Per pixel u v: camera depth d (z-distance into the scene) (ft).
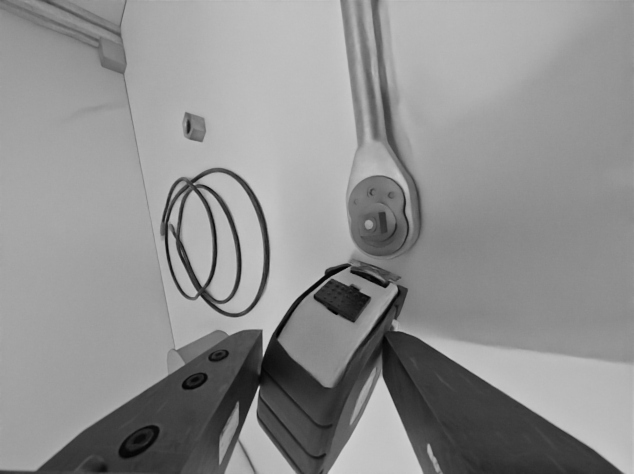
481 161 0.330
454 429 0.178
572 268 0.285
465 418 0.188
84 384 1.212
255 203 0.689
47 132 1.196
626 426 0.272
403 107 0.390
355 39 0.359
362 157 0.383
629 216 0.251
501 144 0.313
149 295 1.488
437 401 0.207
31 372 1.076
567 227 0.283
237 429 0.250
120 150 1.441
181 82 0.943
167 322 1.556
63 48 1.276
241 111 0.696
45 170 1.177
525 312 0.320
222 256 0.912
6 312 1.037
